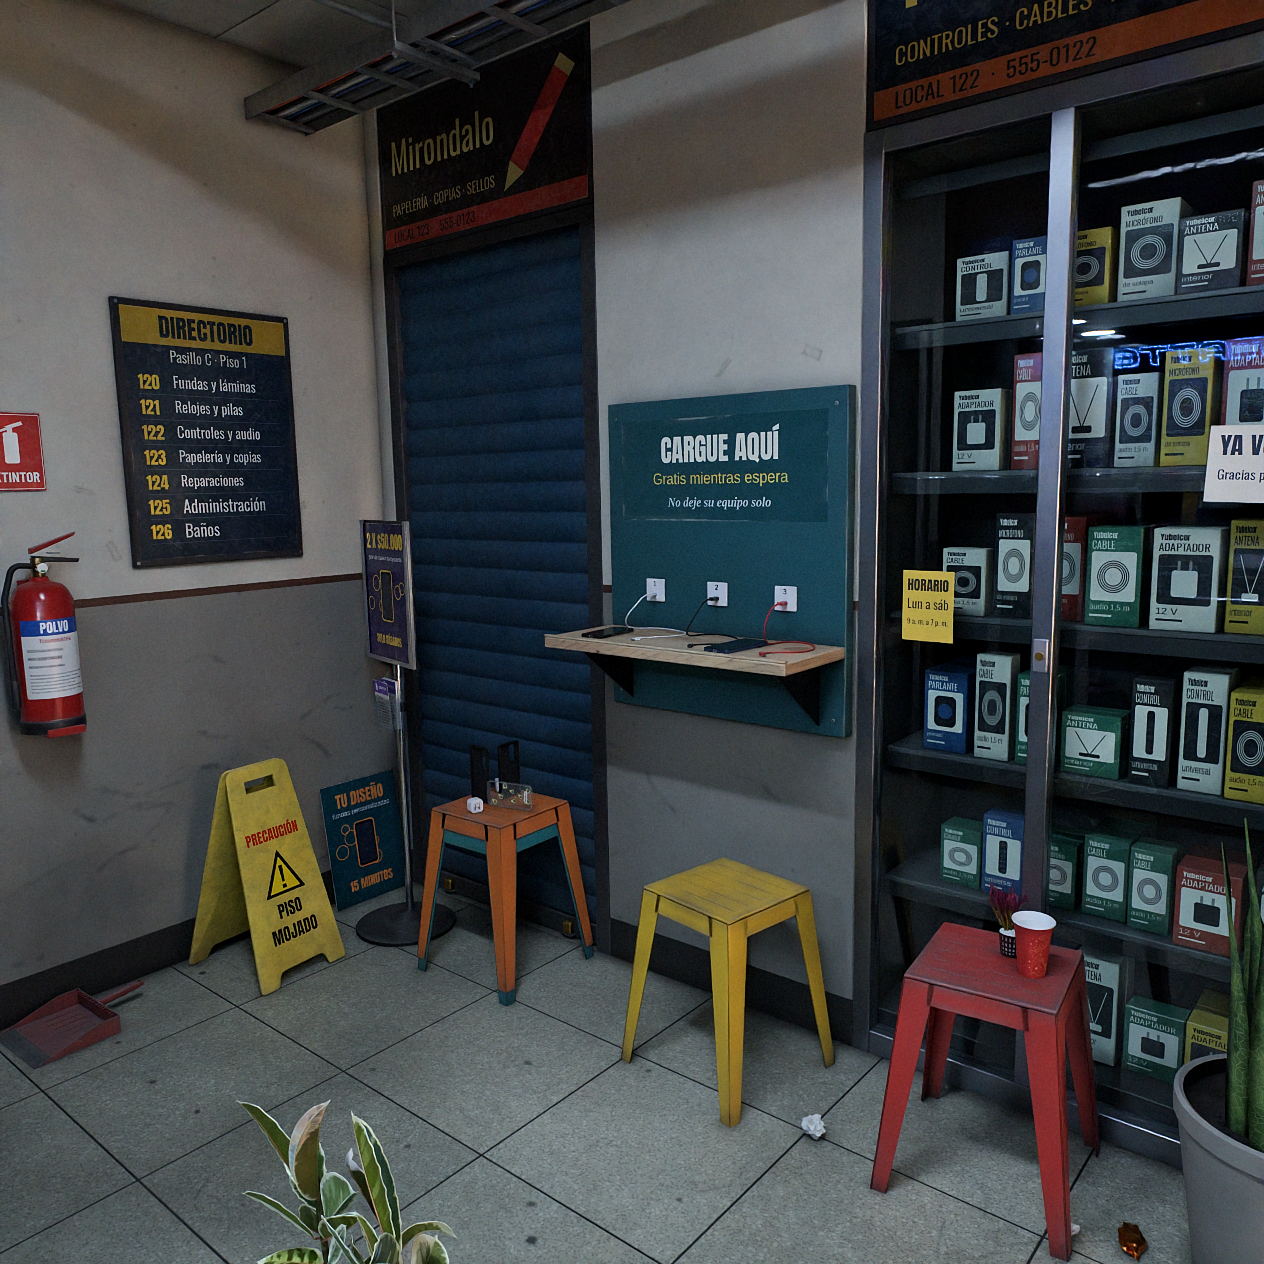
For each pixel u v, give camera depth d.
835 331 2.325
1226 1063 1.741
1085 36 1.923
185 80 2.866
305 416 3.239
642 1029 2.636
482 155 2.984
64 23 2.618
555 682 3.082
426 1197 2.029
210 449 2.990
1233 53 1.775
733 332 2.501
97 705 2.816
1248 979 1.702
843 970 2.523
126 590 2.852
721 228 2.487
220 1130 2.255
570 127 2.757
